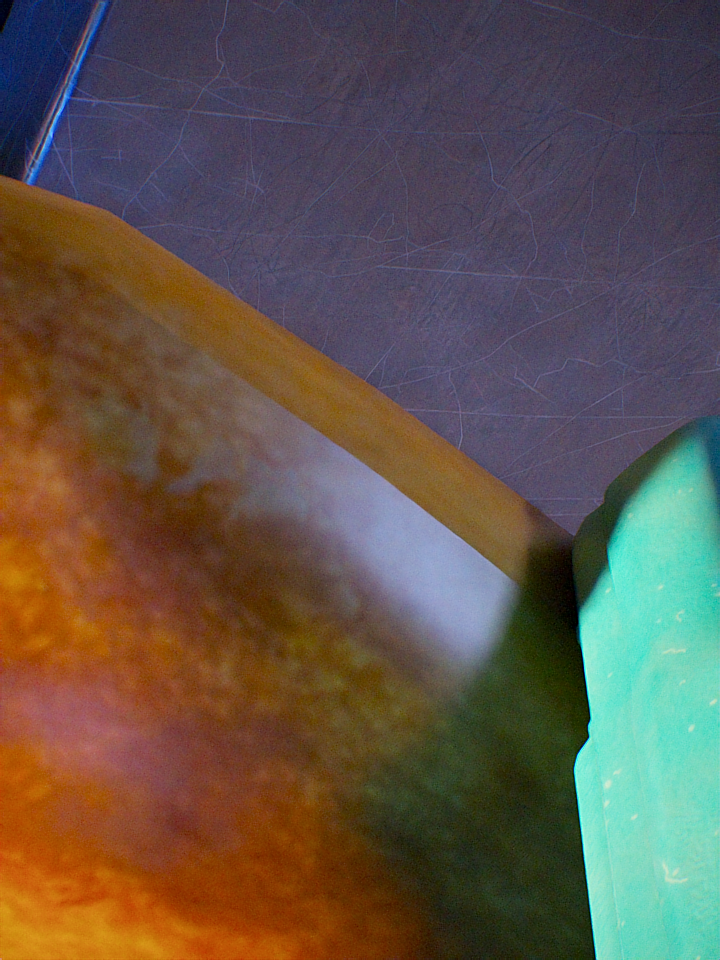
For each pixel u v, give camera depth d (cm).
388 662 12.8
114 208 46.8
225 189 47.3
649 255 52.3
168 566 12.5
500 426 55.0
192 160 46.5
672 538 12.8
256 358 13.0
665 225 51.8
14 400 12.4
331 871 12.8
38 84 45.6
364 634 12.8
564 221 50.8
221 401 12.8
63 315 12.5
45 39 45.5
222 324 13.1
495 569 13.3
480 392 53.9
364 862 12.8
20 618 12.4
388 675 12.8
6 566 12.4
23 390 12.4
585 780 12.1
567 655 13.4
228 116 46.0
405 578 12.9
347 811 12.8
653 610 12.5
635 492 13.3
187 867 12.7
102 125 45.2
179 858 12.7
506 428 55.1
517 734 13.1
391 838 12.9
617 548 13.1
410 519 13.1
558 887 13.2
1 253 12.6
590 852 11.7
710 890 10.6
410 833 12.9
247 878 12.8
